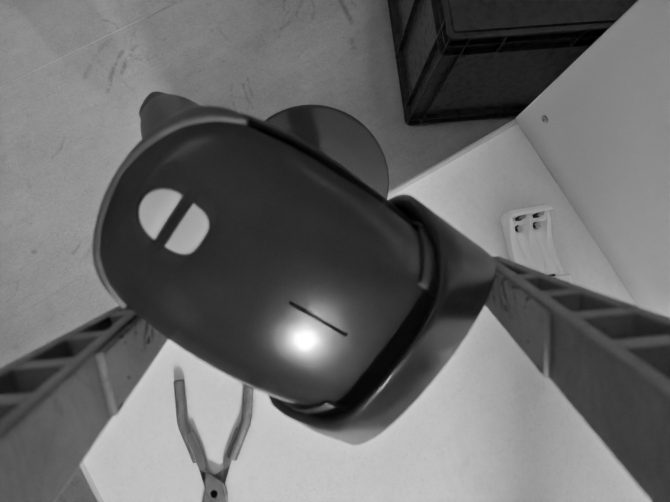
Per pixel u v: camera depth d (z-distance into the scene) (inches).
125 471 15.29
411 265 3.13
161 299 2.99
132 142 49.08
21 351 45.37
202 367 15.92
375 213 3.06
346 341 3.12
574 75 14.08
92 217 47.69
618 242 16.20
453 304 3.17
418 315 3.23
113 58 50.33
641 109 12.59
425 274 3.16
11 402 2.31
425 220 3.32
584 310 3.08
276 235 2.86
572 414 16.40
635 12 11.31
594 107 14.03
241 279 2.91
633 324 2.71
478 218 17.26
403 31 49.20
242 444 15.45
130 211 2.85
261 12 52.12
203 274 2.91
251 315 2.97
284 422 15.81
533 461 16.09
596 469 16.17
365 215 3.01
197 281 2.92
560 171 17.04
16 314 45.86
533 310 3.03
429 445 15.97
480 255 3.47
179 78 50.43
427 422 16.08
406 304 3.16
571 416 16.39
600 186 15.57
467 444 16.04
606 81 13.14
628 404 2.14
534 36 36.28
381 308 3.10
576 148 15.66
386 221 3.09
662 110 12.03
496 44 37.00
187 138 2.80
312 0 52.70
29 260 46.69
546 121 16.23
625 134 13.51
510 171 17.61
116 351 3.03
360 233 2.97
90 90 49.66
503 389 16.39
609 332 2.72
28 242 46.95
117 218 2.88
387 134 50.84
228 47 51.28
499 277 3.63
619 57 12.36
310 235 2.89
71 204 47.76
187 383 15.81
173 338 3.16
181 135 2.81
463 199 17.34
